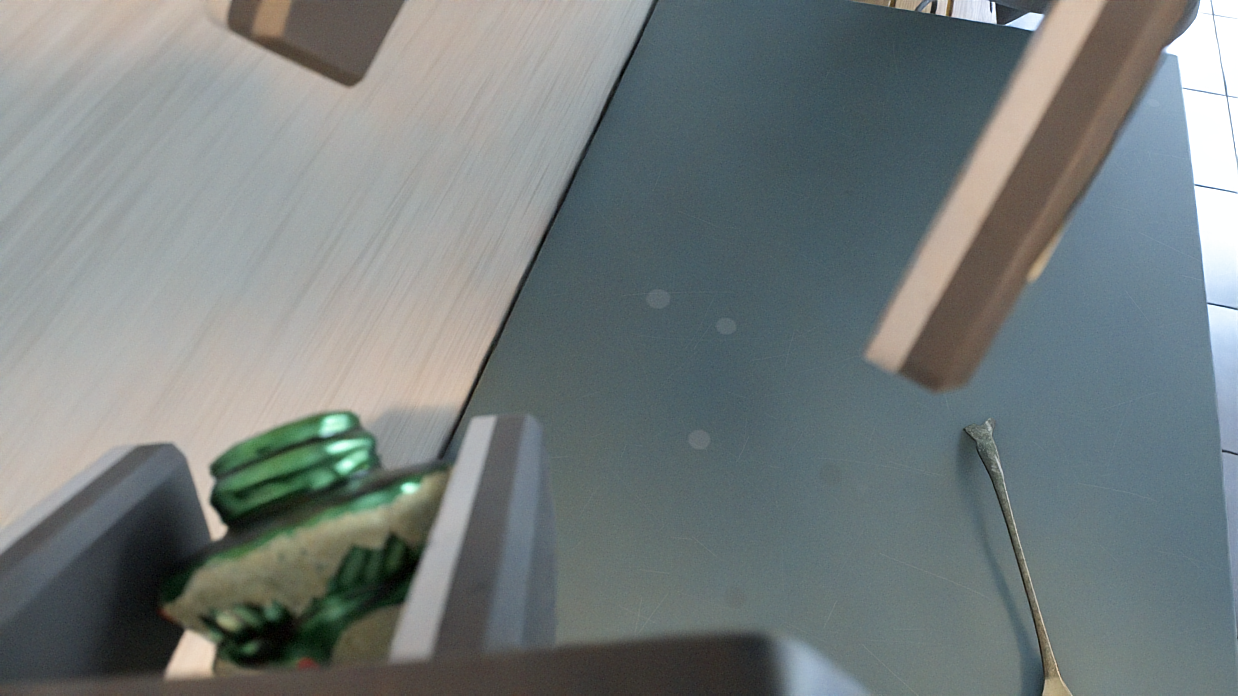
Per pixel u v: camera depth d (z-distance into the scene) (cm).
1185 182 52.5
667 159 55.0
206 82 21.8
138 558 9.2
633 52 63.3
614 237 51.3
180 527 10.2
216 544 8.7
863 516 40.8
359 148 29.8
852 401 44.4
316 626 8.4
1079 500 40.9
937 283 7.0
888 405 44.2
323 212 28.6
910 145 55.1
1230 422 144.6
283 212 26.4
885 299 48.1
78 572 8.1
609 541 40.5
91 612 8.3
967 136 55.4
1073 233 50.4
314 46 9.5
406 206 34.2
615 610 38.6
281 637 8.5
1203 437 42.5
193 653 27.0
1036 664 36.6
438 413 42.7
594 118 57.4
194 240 22.8
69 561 8.0
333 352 31.3
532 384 45.6
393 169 32.5
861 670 36.8
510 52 40.8
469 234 41.2
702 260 50.1
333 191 28.9
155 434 23.0
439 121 35.3
